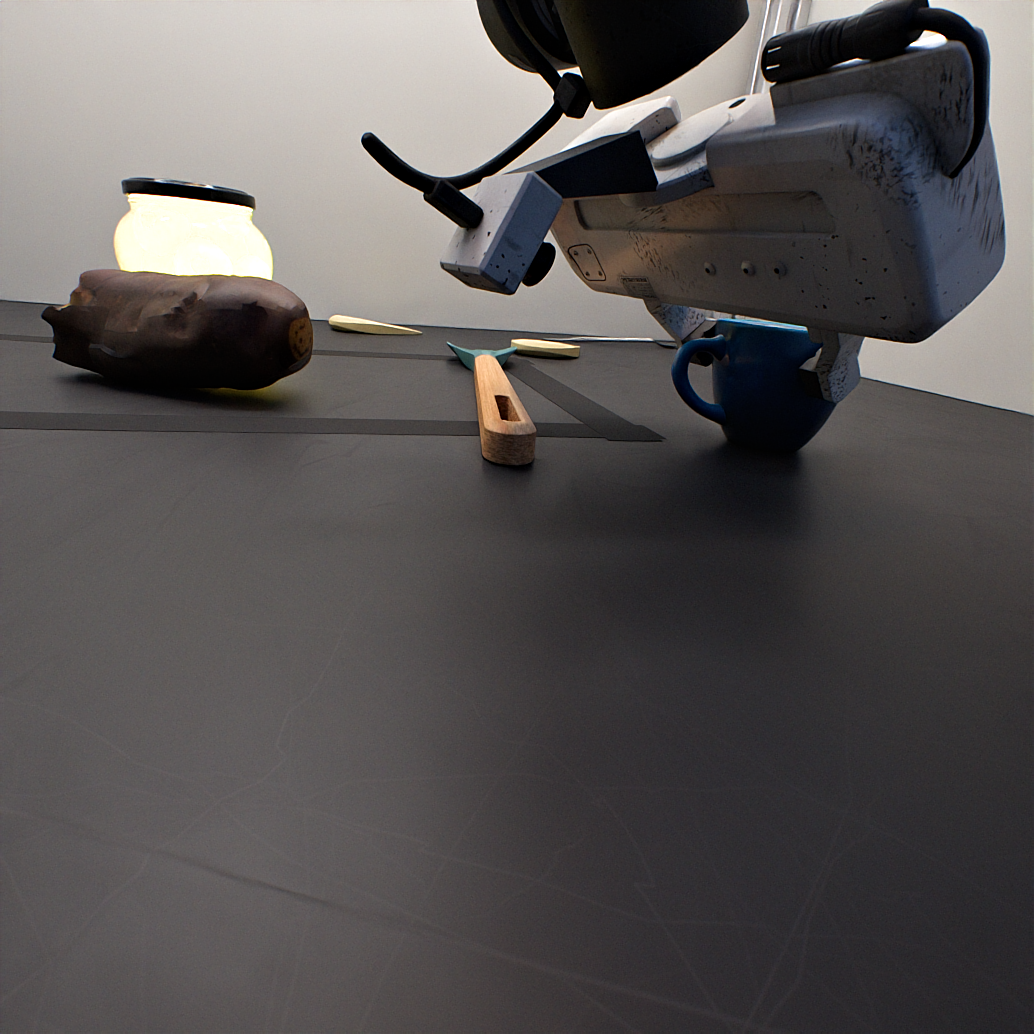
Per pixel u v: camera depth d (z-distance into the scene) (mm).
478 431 301
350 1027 64
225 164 671
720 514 219
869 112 167
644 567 174
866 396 528
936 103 162
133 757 95
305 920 74
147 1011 64
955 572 188
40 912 73
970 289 191
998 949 78
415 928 74
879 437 369
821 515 227
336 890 78
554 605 150
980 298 536
